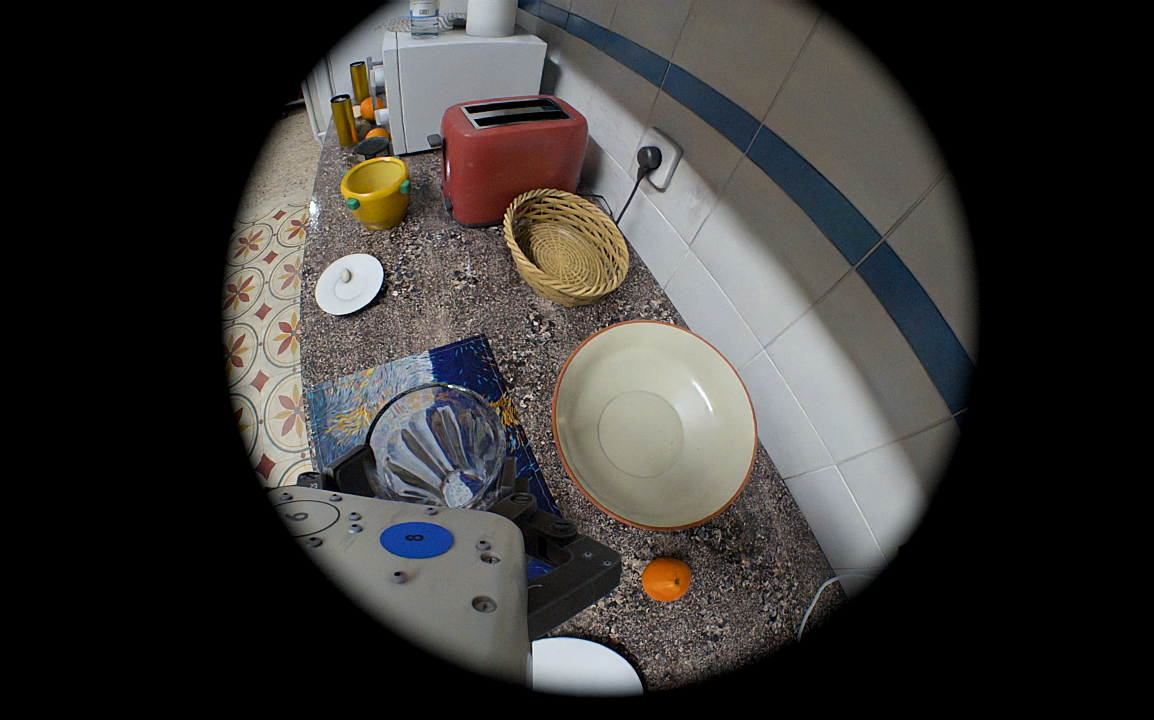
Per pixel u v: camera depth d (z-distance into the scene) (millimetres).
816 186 318
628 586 330
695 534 384
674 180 518
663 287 627
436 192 618
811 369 389
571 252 602
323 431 330
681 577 307
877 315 294
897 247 256
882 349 295
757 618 322
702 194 477
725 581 351
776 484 449
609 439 432
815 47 249
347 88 769
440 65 525
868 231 280
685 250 547
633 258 642
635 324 451
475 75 583
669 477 413
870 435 321
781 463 466
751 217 414
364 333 422
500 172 509
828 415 376
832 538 385
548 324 514
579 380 433
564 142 534
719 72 368
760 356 465
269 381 1026
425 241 542
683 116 453
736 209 431
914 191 223
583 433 413
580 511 374
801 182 333
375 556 57
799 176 333
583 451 397
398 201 503
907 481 276
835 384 360
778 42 281
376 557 57
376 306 450
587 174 747
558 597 74
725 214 451
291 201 1571
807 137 305
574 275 573
